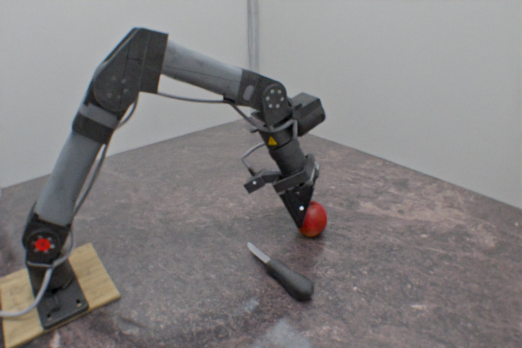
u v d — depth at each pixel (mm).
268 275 575
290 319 487
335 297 525
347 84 1038
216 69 496
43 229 452
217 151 1088
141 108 1095
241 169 963
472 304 493
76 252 611
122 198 819
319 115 617
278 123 595
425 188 845
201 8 1115
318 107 613
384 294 526
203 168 973
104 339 447
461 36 735
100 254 621
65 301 485
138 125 1108
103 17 914
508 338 432
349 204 783
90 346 434
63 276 508
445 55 779
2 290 512
